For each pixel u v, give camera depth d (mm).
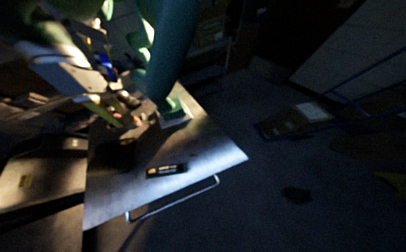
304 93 1462
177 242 880
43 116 1279
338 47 988
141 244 912
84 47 875
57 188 905
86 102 187
